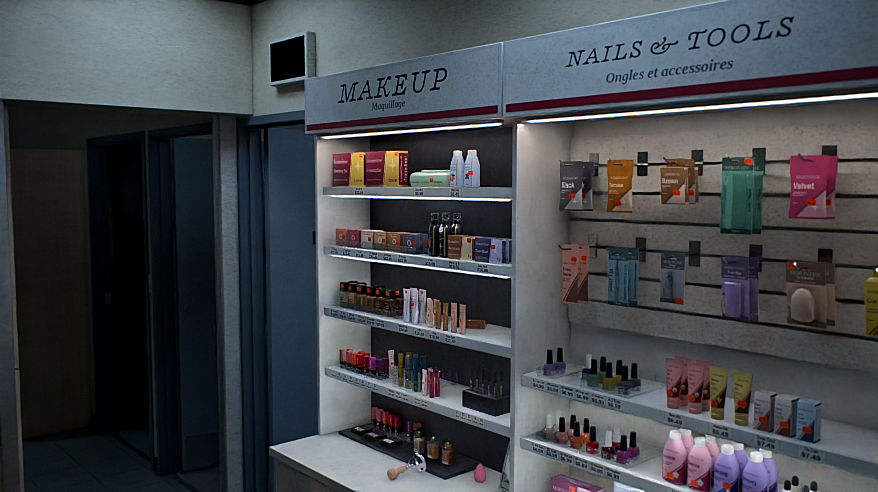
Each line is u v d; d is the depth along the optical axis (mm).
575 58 1895
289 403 4062
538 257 2196
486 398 2338
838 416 1746
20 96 3068
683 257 1882
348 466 2625
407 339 2900
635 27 1763
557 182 2230
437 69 2275
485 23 2537
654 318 2069
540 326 2220
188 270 4831
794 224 1777
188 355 4866
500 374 2348
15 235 5438
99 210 5615
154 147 4702
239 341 3925
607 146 2153
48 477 4828
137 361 7653
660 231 2041
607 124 2174
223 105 3632
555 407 2286
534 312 2199
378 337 3036
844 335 1720
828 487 1771
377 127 2508
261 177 3928
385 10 2927
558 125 2218
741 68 1581
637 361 2141
